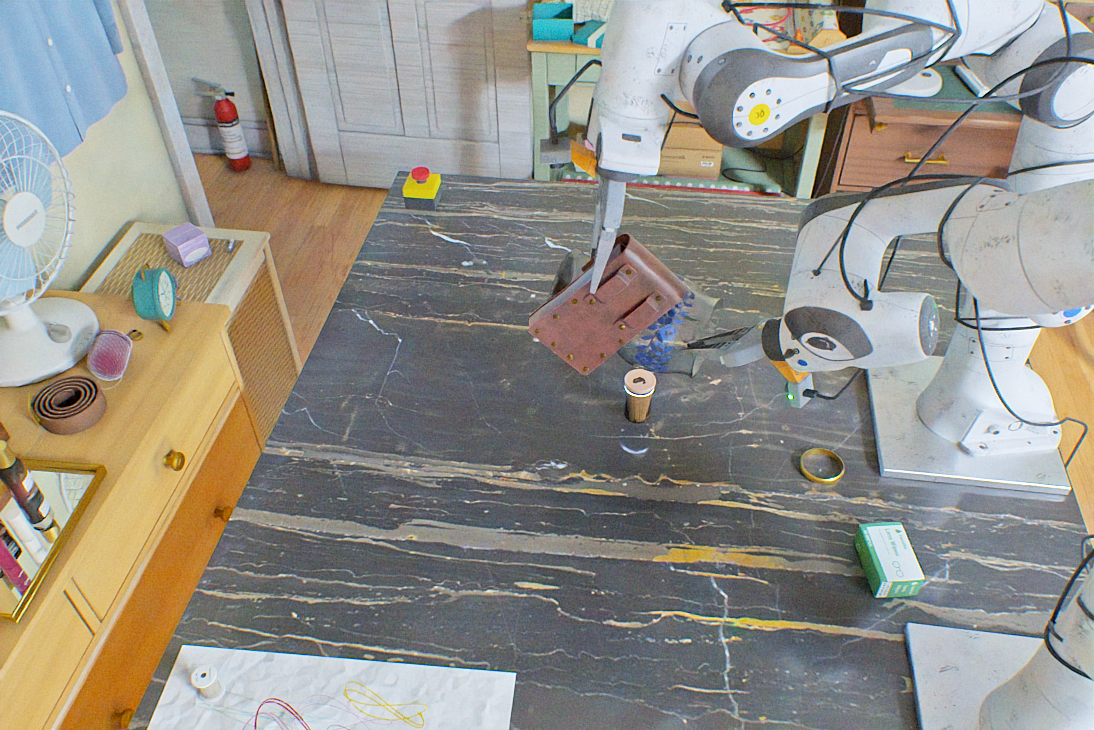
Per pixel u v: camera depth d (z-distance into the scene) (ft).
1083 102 3.311
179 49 10.854
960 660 3.990
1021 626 4.170
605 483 4.802
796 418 5.118
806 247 3.390
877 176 8.843
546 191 6.806
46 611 3.900
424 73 9.902
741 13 8.592
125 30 6.982
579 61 8.303
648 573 4.400
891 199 3.190
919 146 8.570
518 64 9.610
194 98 11.287
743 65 2.951
